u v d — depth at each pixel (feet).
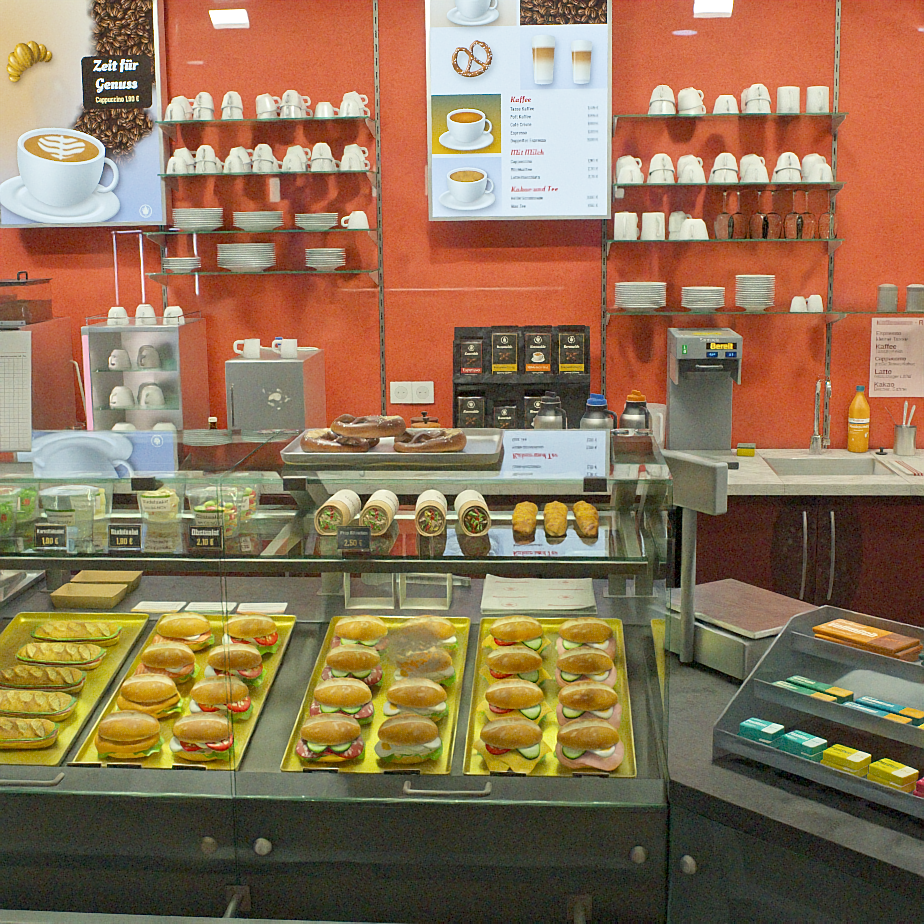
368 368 17.095
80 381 17.113
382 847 7.135
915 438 16.257
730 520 14.850
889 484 14.587
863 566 14.835
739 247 16.487
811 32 15.963
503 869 7.108
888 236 16.332
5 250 17.154
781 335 16.643
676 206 16.453
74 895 7.323
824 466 16.197
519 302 16.804
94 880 7.297
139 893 7.291
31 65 16.254
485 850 7.096
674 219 16.109
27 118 16.376
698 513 14.861
